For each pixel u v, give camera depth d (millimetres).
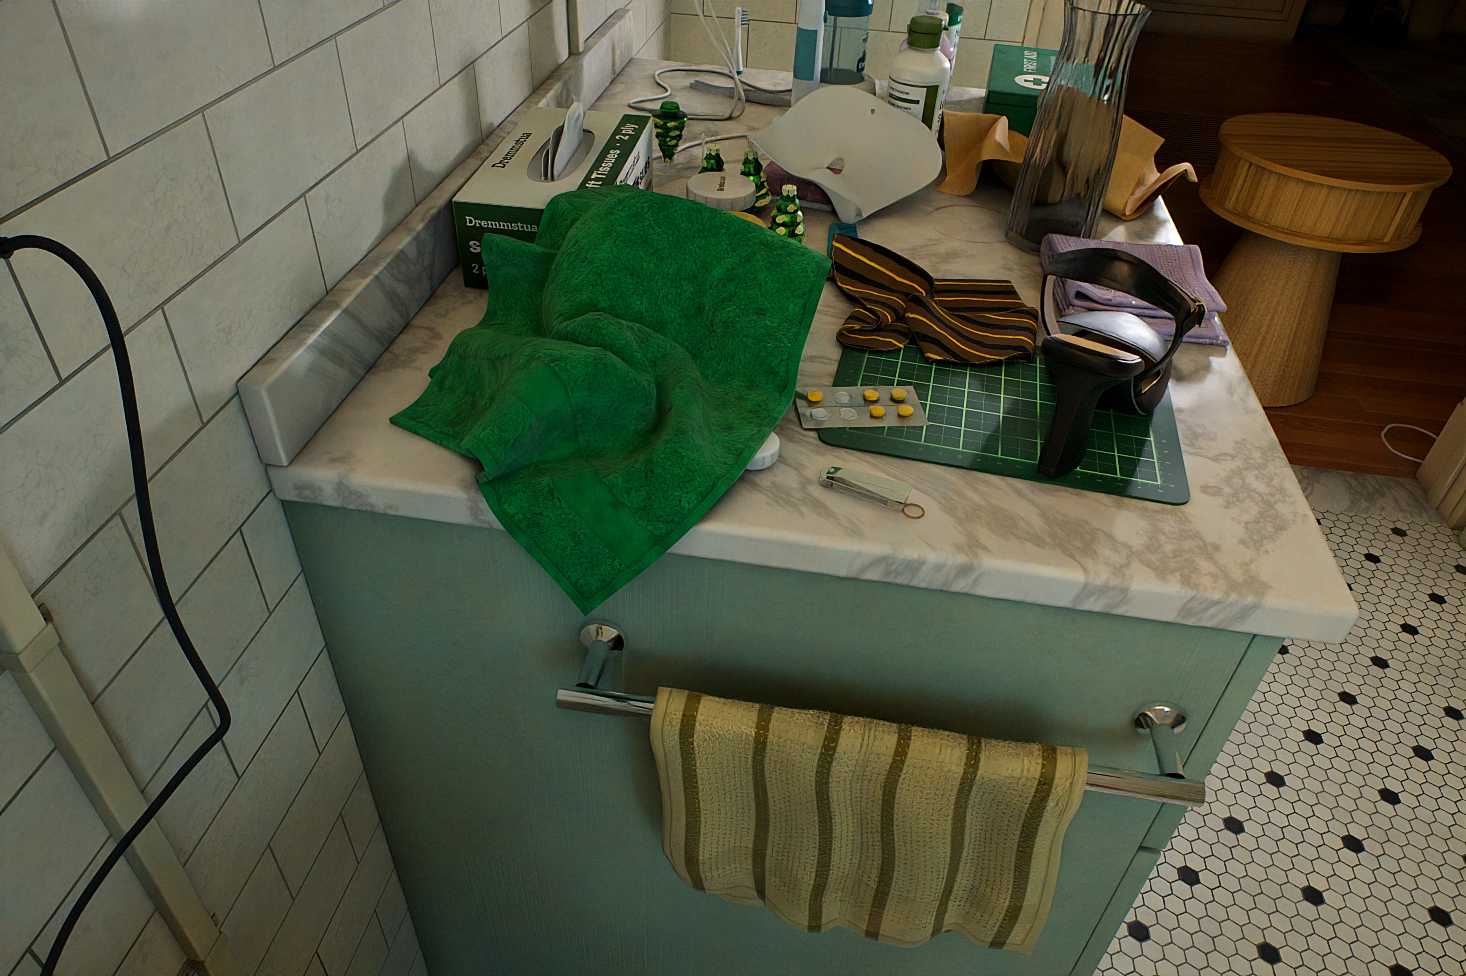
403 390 690
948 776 604
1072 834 732
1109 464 652
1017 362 749
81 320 461
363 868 857
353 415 664
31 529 447
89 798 504
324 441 640
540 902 921
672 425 602
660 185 996
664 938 926
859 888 698
